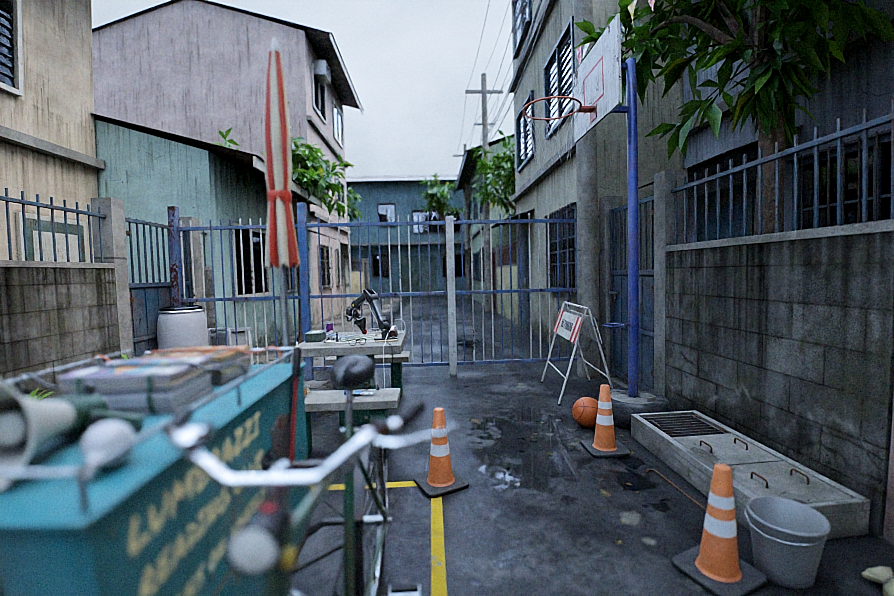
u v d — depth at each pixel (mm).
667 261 3458
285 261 1497
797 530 1657
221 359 1232
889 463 1727
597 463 2632
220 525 904
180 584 747
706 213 3028
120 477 663
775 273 2344
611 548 1808
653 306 3798
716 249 2845
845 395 1933
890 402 1734
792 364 2241
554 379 4732
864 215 1874
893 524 1704
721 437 2564
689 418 2966
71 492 613
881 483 1760
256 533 541
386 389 2961
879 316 1767
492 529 1979
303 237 4860
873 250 1785
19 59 4392
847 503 1772
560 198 6249
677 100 5030
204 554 833
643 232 5098
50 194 4878
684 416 3015
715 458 2282
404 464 2698
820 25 2882
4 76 4274
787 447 2279
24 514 550
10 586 546
